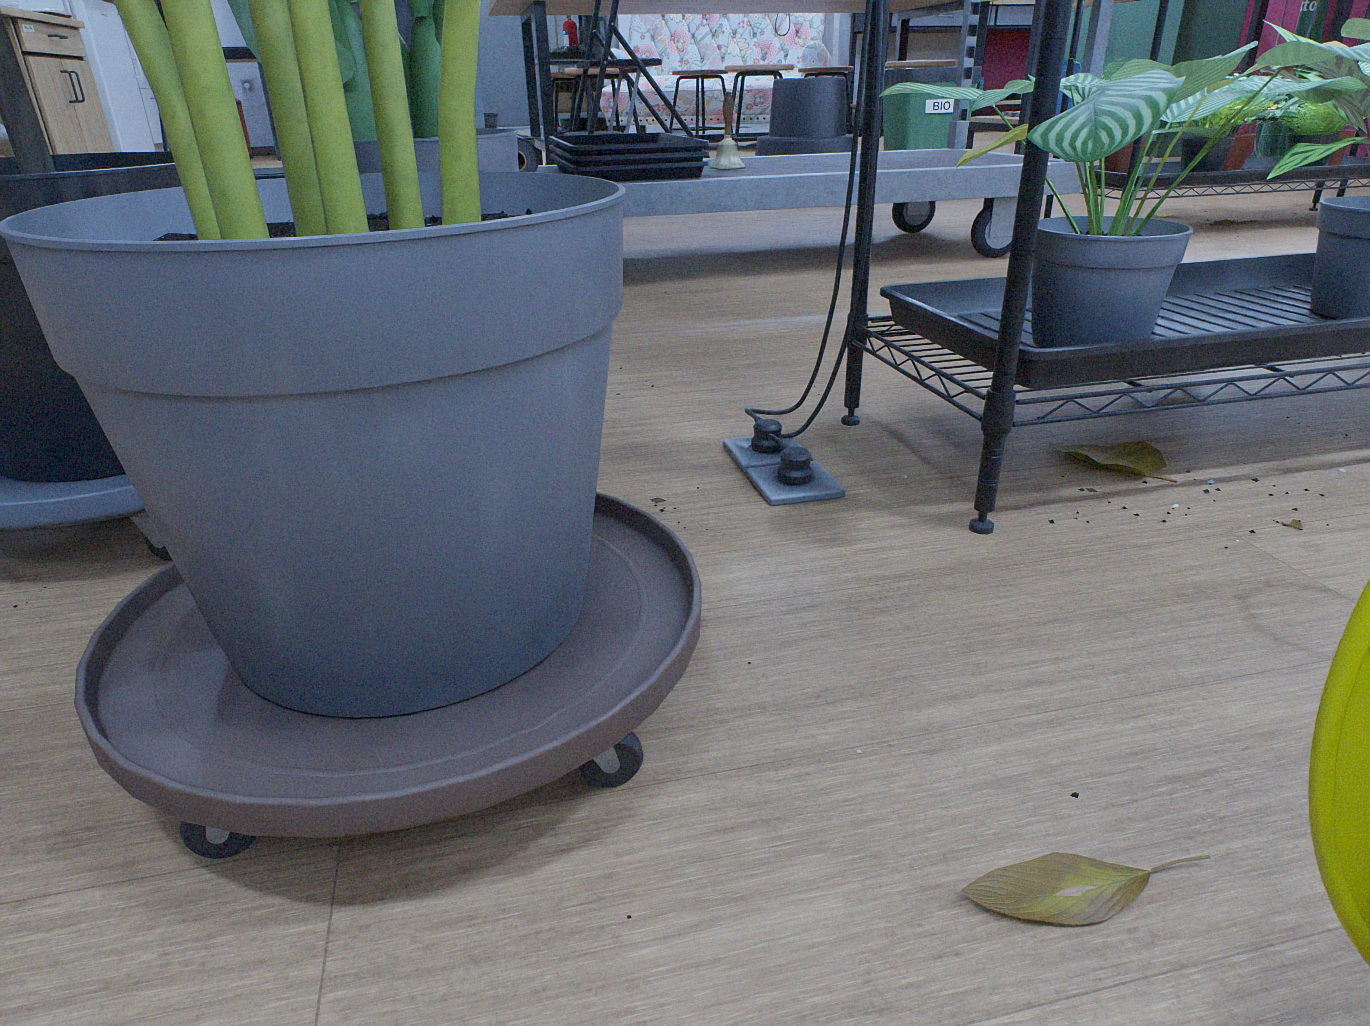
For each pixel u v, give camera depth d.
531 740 0.464
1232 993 0.407
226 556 0.424
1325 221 0.956
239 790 0.435
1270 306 1.034
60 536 0.860
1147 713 0.586
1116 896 0.452
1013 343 0.743
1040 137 0.605
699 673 0.637
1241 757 0.546
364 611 0.437
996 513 0.860
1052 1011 0.401
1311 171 2.280
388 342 0.364
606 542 0.664
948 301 1.034
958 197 1.930
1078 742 0.562
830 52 6.026
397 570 0.428
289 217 0.588
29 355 0.723
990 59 7.183
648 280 1.934
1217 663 0.634
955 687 0.616
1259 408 1.112
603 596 0.594
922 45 7.014
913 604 0.714
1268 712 0.584
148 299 0.346
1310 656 0.639
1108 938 0.434
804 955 0.429
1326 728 0.253
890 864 0.478
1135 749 0.555
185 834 0.476
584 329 0.433
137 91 4.877
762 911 0.452
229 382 0.360
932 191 1.911
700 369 1.319
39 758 0.570
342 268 0.345
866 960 0.426
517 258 0.382
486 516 0.436
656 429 1.092
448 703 0.489
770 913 0.451
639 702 0.476
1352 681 0.245
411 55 1.126
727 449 1.014
